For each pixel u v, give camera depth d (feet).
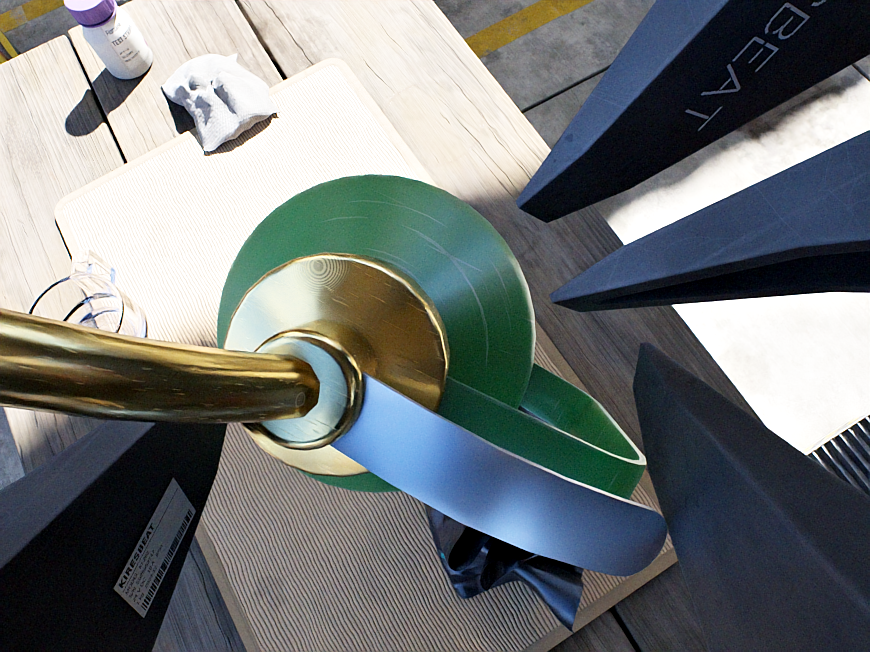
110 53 1.747
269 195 1.660
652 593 1.276
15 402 0.187
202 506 0.338
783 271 0.310
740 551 0.252
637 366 0.357
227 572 1.337
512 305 0.455
